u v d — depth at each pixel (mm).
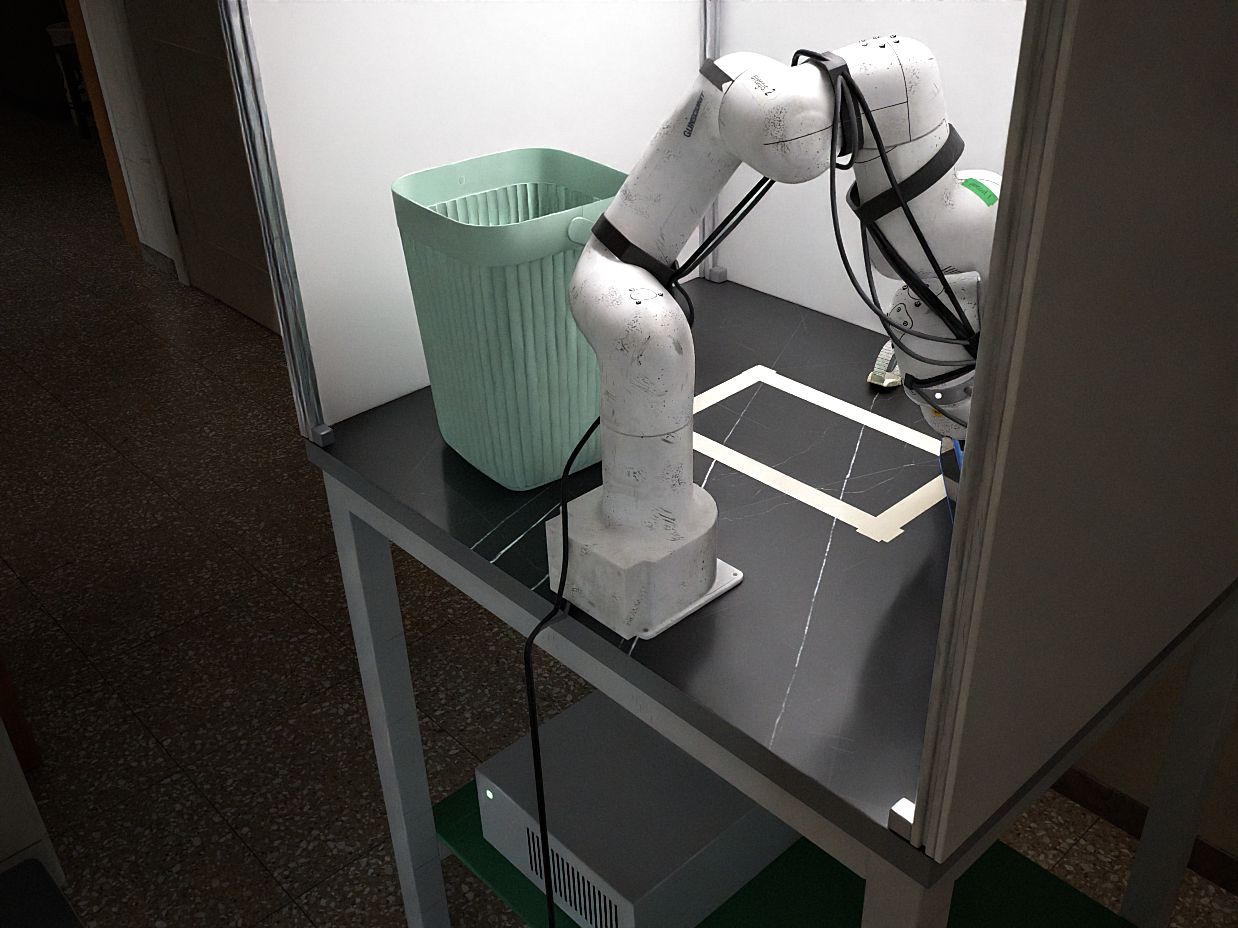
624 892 1430
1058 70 542
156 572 2678
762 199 1609
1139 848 1472
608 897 1455
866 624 1037
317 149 1243
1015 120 567
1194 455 864
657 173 1015
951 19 1304
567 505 1078
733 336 1552
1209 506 935
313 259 1287
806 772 890
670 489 1014
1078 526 757
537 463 1215
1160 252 686
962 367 1044
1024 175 579
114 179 4418
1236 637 1266
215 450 3147
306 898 1895
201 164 3701
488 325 1122
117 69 3913
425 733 2206
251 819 2041
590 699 1724
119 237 4612
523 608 1122
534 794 1570
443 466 1293
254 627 2495
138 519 2871
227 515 2872
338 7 1201
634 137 1544
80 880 1941
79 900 1907
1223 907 1820
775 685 974
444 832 1696
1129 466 780
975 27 1287
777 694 964
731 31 1539
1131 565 857
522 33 1365
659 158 1012
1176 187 668
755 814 1544
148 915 1877
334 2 1196
